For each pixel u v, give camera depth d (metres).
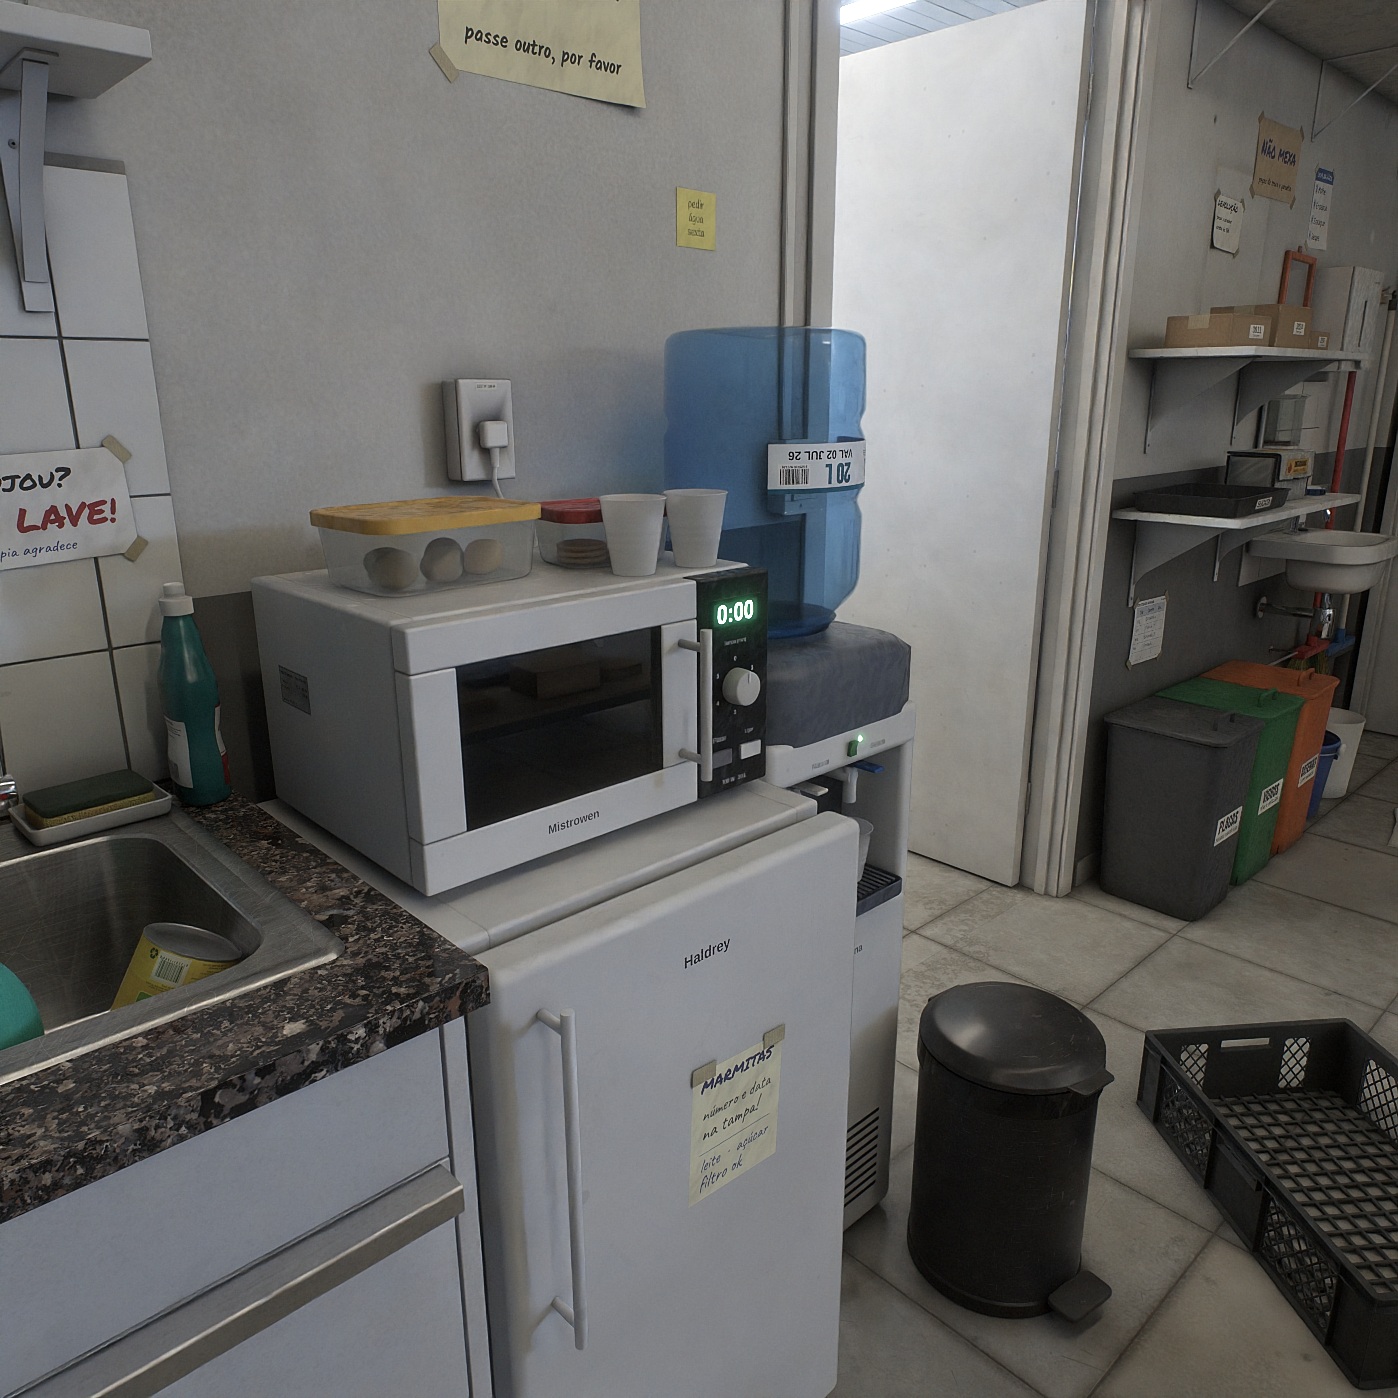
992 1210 1.475
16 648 1.026
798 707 1.313
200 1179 0.695
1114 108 2.269
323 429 1.198
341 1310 0.794
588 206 1.379
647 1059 0.986
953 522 2.715
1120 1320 1.512
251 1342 0.746
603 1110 0.958
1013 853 2.780
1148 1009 2.265
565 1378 0.995
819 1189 1.239
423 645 0.883
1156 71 2.290
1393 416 3.786
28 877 0.960
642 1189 1.018
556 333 1.383
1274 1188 1.580
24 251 0.951
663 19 1.401
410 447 1.275
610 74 1.358
